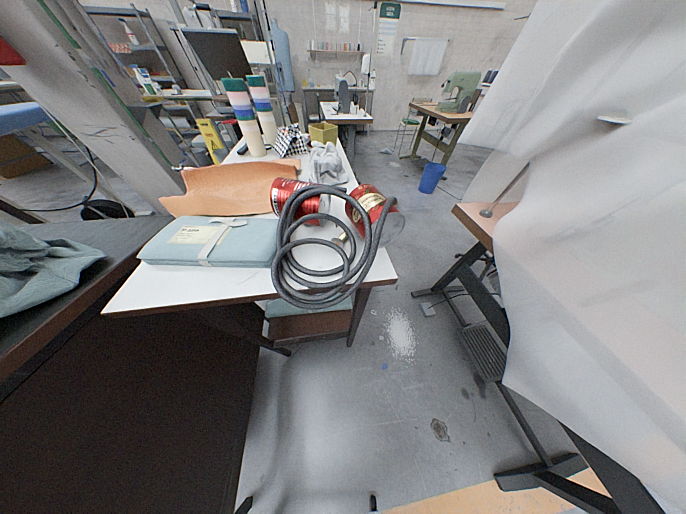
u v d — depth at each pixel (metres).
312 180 0.461
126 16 2.588
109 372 0.298
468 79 1.826
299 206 0.310
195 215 0.349
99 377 0.285
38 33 0.690
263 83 0.580
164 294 0.257
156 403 0.368
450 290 1.243
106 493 0.278
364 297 0.404
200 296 0.256
